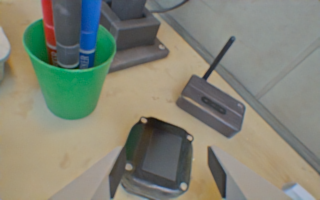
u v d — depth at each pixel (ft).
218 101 0.890
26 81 0.742
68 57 0.500
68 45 0.471
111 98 0.815
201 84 0.926
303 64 0.880
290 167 0.888
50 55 0.571
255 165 0.834
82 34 0.532
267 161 0.867
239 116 0.873
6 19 0.901
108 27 0.860
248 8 0.978
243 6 0.993
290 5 0.848
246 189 0.236
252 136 0.932
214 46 1.191
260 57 1.009
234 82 1.167
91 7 0.474
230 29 1.082
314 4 0.790
